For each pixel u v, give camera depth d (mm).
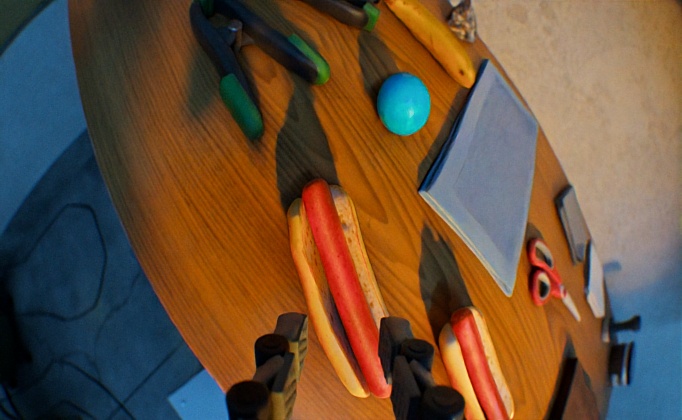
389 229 209
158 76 175
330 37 251
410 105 198
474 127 277
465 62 273
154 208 150
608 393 309
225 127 185
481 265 235
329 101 225
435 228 226
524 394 214
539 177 333
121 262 794
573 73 295
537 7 287
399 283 199
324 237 151
